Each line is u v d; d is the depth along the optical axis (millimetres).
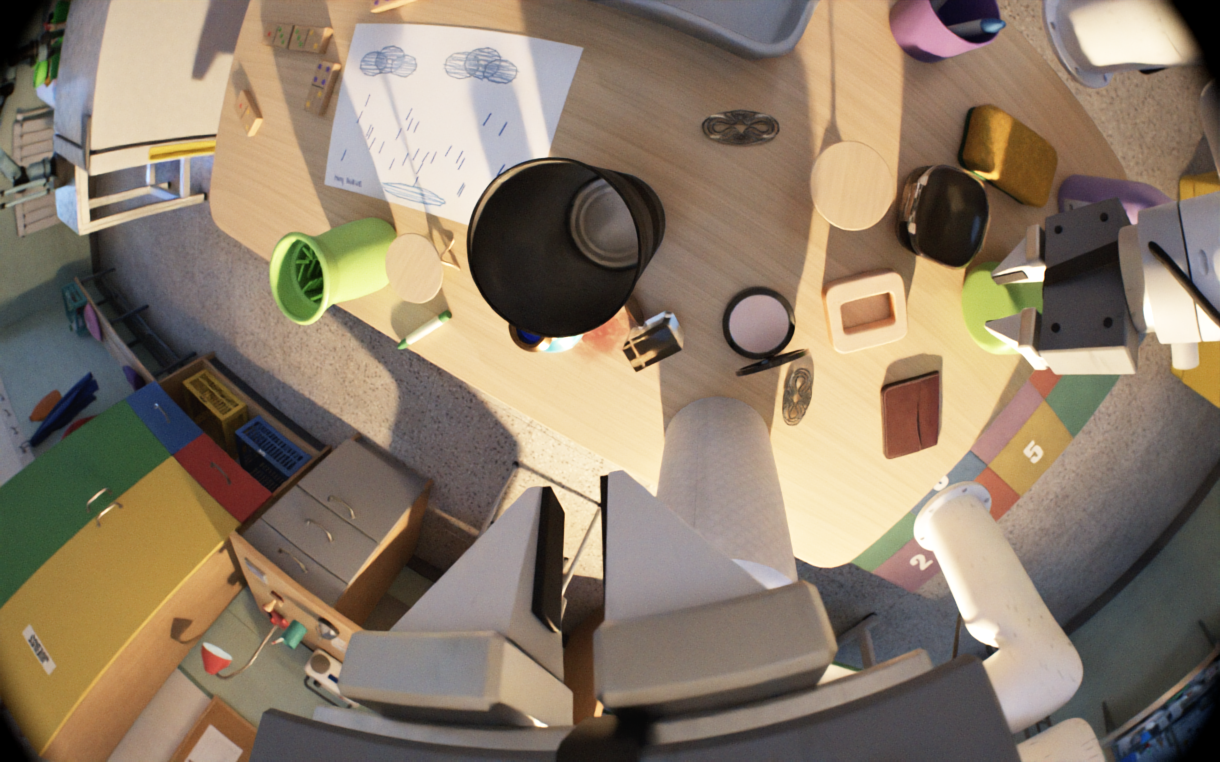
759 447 381
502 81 342
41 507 606
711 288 402
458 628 57
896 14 220
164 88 390
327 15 317
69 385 1234
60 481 726
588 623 1823
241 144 414
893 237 336
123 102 320
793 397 434
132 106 344
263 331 1519
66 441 826
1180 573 728
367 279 408
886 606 1507
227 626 1176
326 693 1231
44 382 1092
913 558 1345
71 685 373
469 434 1495
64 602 514
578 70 328
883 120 288
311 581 1059
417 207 420
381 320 500
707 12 277
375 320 502
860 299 371
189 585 941
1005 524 1195
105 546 755
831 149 267
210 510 1149
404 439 1588
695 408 446
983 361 361
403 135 383
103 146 327
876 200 275
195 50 402
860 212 283
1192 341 74
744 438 383
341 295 387
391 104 367
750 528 278
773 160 333
